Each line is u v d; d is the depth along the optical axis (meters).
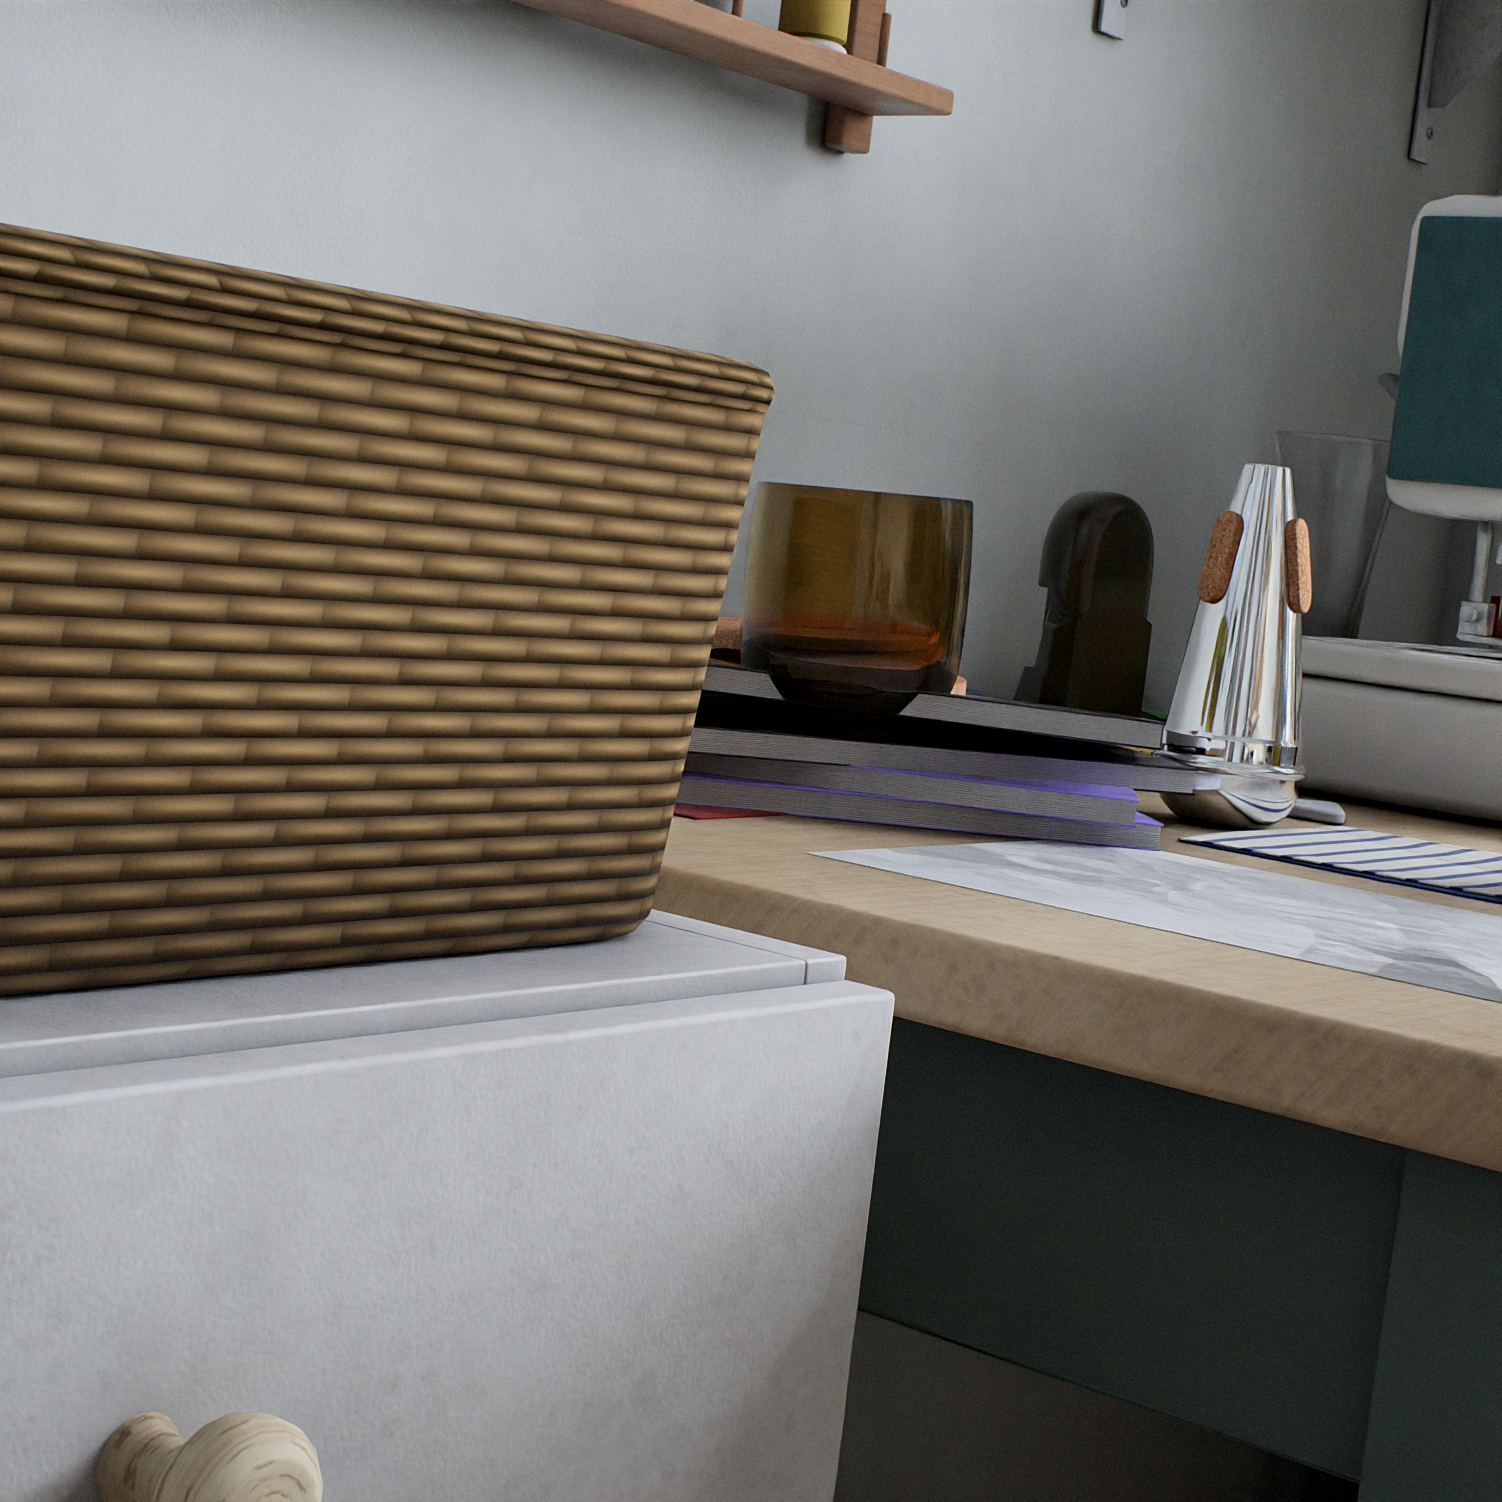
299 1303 0.479
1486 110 1.834
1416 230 1.219
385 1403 0.500
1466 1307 0.621
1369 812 1.165
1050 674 1.258
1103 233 1.476
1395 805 1.216
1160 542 1.574
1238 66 1.563
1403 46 1.723
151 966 0.496
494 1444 0.527
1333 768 1.194
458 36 1.078
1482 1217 0.619
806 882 0.743
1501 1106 0.587
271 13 1.002
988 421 1.415
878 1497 1.487
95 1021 0.465
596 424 0.557
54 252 0.441
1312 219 1.662
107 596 0.467
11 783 0.460
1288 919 0.777
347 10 1.030
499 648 0.550
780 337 1.267
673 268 1.200
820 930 0.706
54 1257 0.434
